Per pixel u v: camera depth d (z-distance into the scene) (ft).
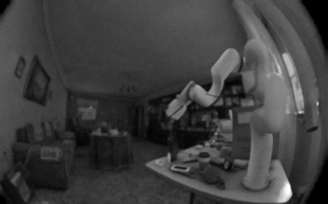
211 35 4.976
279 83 0.514
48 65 4.808
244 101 3.471
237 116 1.756
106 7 3.147
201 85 10.387
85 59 7.166
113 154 5.572
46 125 4.061
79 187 2.988
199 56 7.406
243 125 1.646
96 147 5.667
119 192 3.431
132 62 8.528
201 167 1.401
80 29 4.036
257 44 0.770
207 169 1.162
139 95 20.028
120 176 4.959
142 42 6.083
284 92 0.478
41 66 3.672
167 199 3.123
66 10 2.422
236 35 4.370
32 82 3.032
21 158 1.280
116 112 21.302
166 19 4.238
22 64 1.748
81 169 4.759
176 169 1.522
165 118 15.775
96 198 2.654
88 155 7.519
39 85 3.992
